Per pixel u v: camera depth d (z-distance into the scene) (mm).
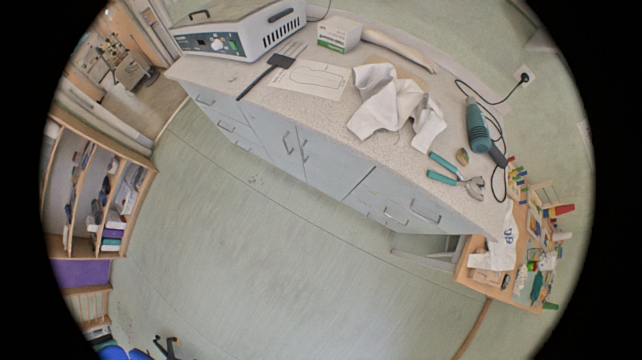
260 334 969
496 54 267
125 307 857
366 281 1096
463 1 192
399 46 435
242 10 290
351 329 993
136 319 841
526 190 469
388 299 1054
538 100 234
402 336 953
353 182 665
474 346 697
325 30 396
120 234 982
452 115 404
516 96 320
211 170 1298
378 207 789
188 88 594
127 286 949
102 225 712
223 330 956
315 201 1242
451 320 955
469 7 197
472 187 347
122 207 1051
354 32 394
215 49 377
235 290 1062
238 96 392
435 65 439
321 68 432
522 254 423
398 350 913
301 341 963
